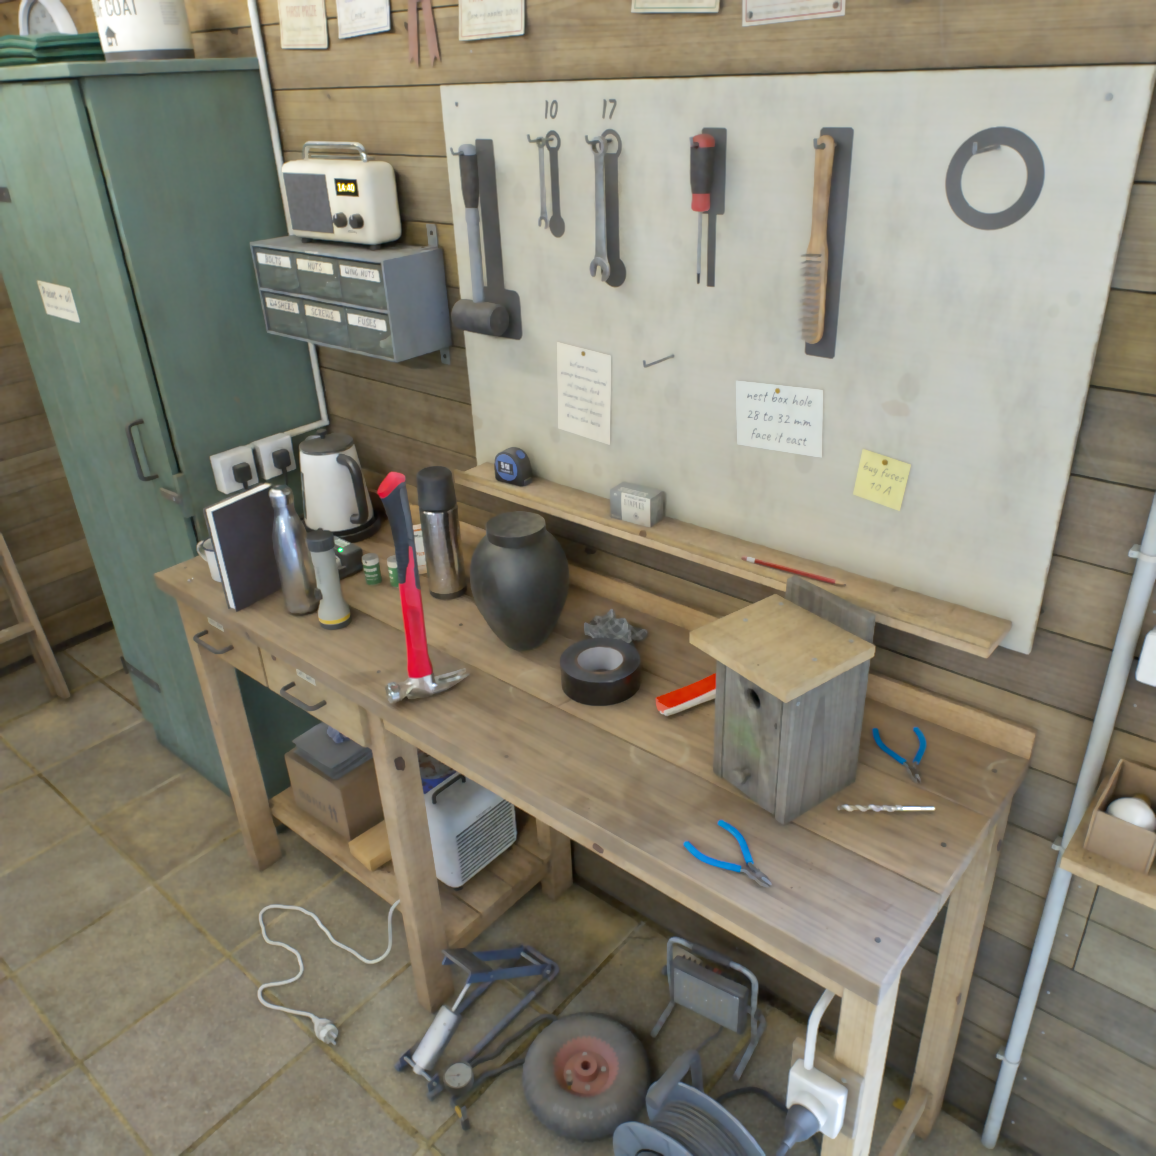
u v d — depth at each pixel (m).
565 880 2.351
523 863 2.240
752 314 1.417
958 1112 1.839
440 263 1.831
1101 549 1.242
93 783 2.804
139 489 2.235
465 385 1.943
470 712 1.573
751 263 1.386
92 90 1.733
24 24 2.479
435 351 1.963
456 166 1.691
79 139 1.777
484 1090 1.915
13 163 2.002
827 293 1.327
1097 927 1.466
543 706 1.579
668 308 1.512
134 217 1.852
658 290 1.511
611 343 1.616
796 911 1.181
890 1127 1.817
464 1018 2.062
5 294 3.006
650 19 1.367
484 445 1.938
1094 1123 1.618
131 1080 1.961
